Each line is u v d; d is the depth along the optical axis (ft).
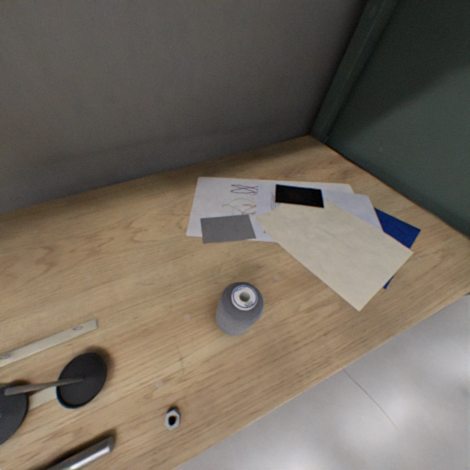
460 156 1.160
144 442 0.686
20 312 0.950
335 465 1.079
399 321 0.907
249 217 1.285
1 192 1.415
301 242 1.160
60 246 1.173
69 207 1.363
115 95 1.226
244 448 1.121
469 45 0.998
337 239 1.167
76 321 0.923
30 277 1.058
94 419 0.722
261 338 0.872
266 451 1.113
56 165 1.415
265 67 1.440
